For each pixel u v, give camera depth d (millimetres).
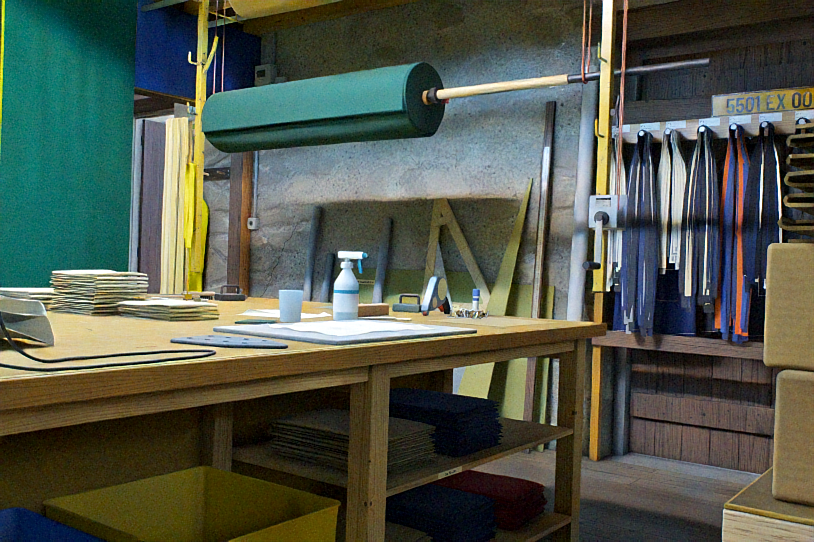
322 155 5578
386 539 2224
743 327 3788
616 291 4166
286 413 2563
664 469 4157
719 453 4192
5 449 1840
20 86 4511
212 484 2170
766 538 562
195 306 2379
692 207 3890
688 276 3893
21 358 1398
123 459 2089
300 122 4011
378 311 2892
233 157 5982
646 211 4022
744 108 3858
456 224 4855
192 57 5439
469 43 4879
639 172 4050
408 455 2180
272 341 1763
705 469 4187
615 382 4460
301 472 2150
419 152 5090
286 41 5804
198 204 4536
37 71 4582
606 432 4414
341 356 1749
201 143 4539
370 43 5338
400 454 2151
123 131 5035
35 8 4562
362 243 5355
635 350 4467
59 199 4704
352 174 5418
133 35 5076
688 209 3897
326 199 5551
